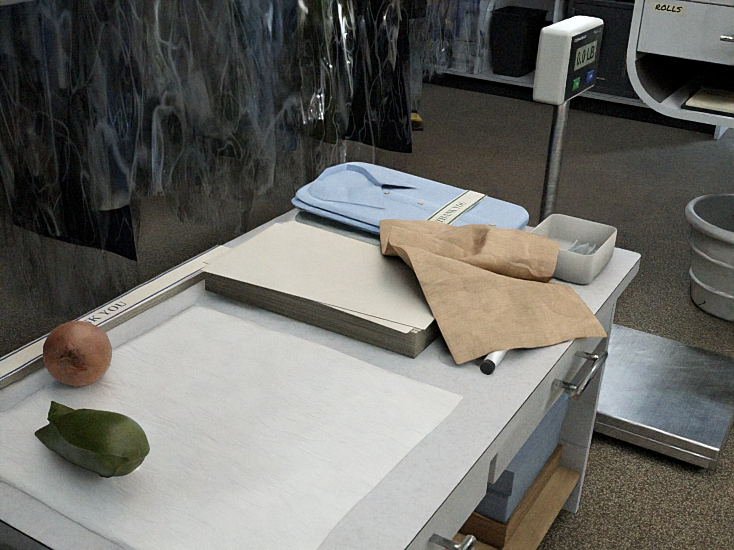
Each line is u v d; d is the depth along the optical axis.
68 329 0.986
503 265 1.219
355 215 1.389
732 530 1.622
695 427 1.779
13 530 0.807
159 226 2.803
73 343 0.976
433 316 1.126
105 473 0.829
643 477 1.756
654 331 2.313
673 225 3.007
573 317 1.183
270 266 1.239
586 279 1.315
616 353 2.038
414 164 3.472
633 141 3.906
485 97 4.499
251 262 1.248
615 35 4.140
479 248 1.246
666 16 1.937
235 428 0.959
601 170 3.512
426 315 1.128
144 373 1.050
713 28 1.896
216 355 1.095
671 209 3.148
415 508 0.855
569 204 3.145
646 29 1.968
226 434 0.949
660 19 1.946
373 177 1.506
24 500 0.838
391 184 1.484
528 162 3.561
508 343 1.107
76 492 0.851
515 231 1.362
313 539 0.809
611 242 1.379
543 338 1.147
